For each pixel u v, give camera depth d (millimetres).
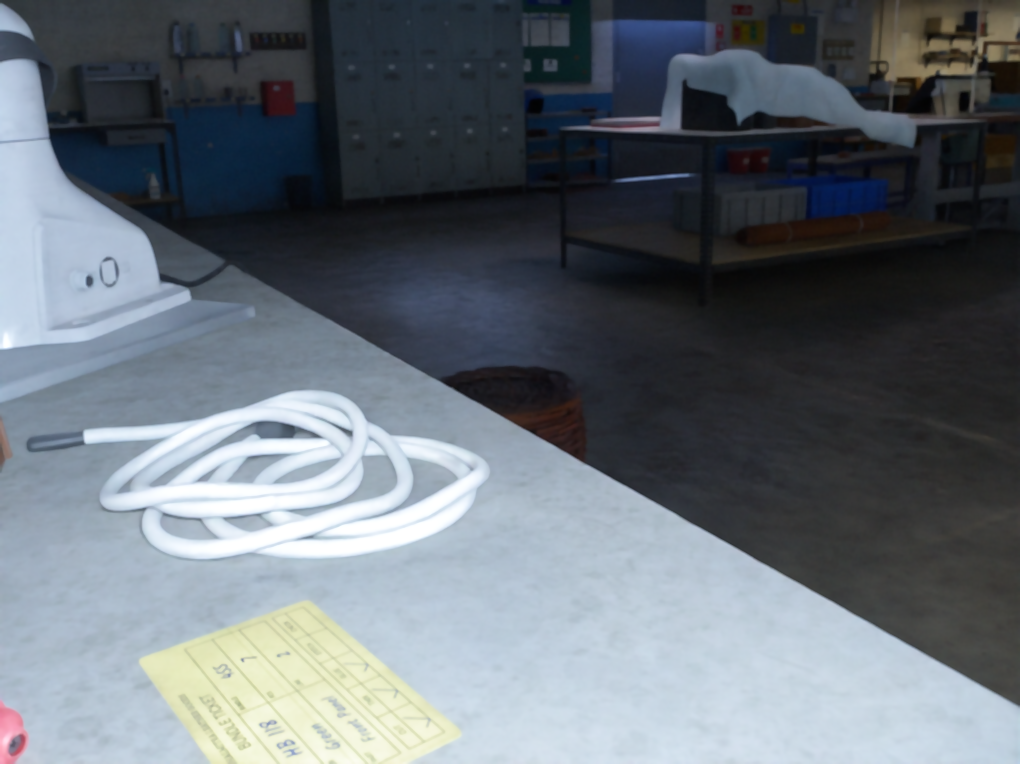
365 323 4262
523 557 384
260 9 8013
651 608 344
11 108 667
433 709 290
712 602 347
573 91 9662
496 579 367
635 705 290
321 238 6761
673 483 2479
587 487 449
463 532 407
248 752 272
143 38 7629
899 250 5728
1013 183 6126
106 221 752
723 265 4407
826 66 11238
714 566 372
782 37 10642
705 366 3488
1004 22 16531
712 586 358
